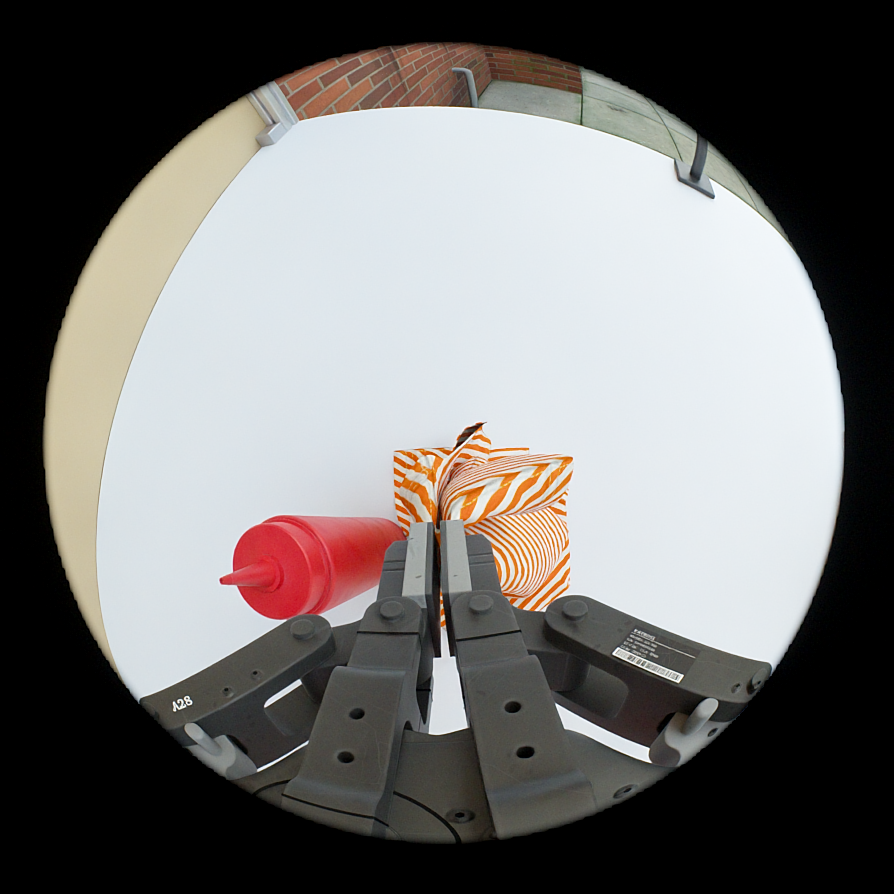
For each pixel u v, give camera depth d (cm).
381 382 35.1
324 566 17.0
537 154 37.8
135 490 38.2
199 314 40.6
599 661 6.0
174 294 42.6
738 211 32.8
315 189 41.5
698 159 28.7
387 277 37.0
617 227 34.6
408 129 41.7
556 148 37.7
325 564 17.0
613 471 30.9
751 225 32.2
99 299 30.8
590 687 7.0
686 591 28.0
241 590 16.0
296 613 15.5
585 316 33.4
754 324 30.6
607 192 35.5
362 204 39.5
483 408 33.4
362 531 23.4
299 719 6.6
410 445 33.8
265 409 36.5
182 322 41.1
